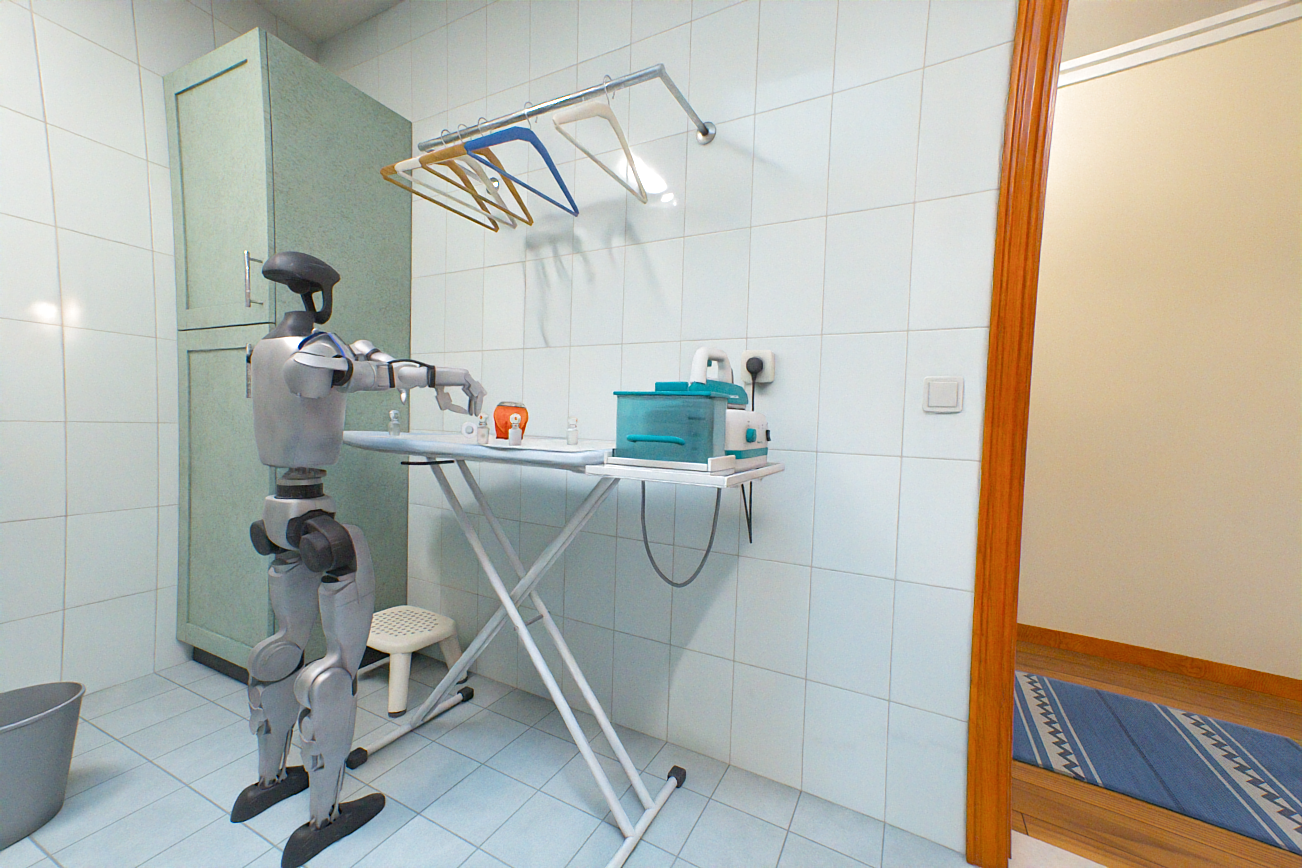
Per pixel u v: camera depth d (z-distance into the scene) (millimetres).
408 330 2054
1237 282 2092
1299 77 2034
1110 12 2039
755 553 1417
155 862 1151
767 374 1354
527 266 1776
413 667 1964
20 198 1624
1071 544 2327
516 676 1838
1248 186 2081
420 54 2001
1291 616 2053
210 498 1838
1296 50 2039
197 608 1891
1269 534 2068
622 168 1591
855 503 1293
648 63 1541
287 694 1285
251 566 1719
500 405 1450
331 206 1776
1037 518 2381
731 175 1428
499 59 1815
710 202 1458
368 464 1932
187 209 1855
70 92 1705
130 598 1846
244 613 1744
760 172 1389
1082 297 2294
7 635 1640
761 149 1387
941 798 1219
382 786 1346
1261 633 2086
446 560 1995
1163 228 2180
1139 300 2212
